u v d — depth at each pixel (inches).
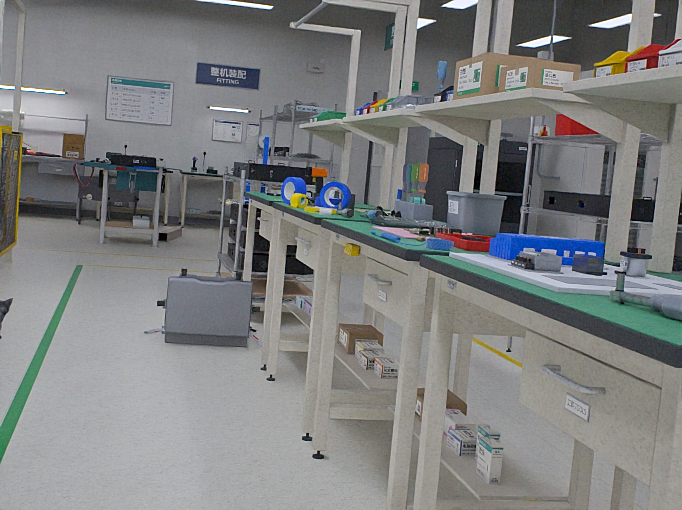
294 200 149.60
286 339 174.16
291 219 152.26
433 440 80.24
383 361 143.16
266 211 180.54
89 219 502.76
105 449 120.22
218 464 118.24
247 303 189.81
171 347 187.53
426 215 131.13
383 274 97.13
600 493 120.10
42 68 505.64
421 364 192.59
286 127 537.72
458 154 263.87
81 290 251.61
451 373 186.28
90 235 411.60
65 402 140.56
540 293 59.00
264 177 221.78
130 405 142.07
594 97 80.91
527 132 570.01
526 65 93.62
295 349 166.42
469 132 124.37
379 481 117.17
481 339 229.70
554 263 69.72
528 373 61.42
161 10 515.91
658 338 44.72
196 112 525.81
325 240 129.20
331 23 537.05
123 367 166.57
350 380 172.15
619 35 513.25
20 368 159.16
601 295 60.95
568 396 55.66
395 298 92.31
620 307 55.38
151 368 167.70
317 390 124.05
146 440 125.49
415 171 135.05
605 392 51.62
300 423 140.42
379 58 545.28
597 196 182.54
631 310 54.40
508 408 161.34
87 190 456.89
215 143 529.91
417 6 164.69
